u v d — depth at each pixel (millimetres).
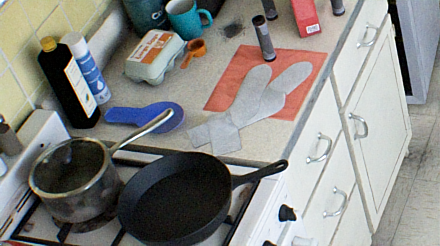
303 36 2542
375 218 3030
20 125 2298
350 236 2822
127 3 2541
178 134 2344
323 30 2557
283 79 2432
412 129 3532
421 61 3515
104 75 2542
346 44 2637
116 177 2201
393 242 3172
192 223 2110
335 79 2588
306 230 2493
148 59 2454
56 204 2120
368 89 2846
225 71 2488
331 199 2644
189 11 2538
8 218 2181
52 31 2376
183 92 2452
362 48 2762
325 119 2544
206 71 2500
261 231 2148
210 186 2182
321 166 2549
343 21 2574
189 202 2156
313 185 2509
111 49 2587
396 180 3365
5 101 2241
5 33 2218
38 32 2327
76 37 2345
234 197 2199
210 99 2419
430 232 3182
